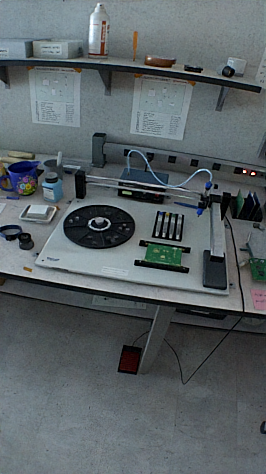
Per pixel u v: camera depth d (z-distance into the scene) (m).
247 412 1.304
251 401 1.351
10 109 1.140
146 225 0.947
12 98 1.100
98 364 1.431
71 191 1.079
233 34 0.841
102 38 0.810
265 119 1.059
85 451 1.094
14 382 1.290
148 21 0.841
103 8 0.751
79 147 1.258
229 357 1.540
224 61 0.917
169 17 0.824
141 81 1.009
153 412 1.271
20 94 1.085
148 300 0.755
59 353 1.448
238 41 0.856
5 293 1.481
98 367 1.419
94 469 1.039
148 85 1.018
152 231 0.927
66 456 1.065
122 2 0.798
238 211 1.051
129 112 1.111
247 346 1.603
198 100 1.041
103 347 1.509
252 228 1.031
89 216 0.936
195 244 0.904
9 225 0.873
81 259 0.802
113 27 0.866
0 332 1.485
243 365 1.508
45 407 1.222
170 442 1.167
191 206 1.077
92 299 1.515
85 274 0.785
